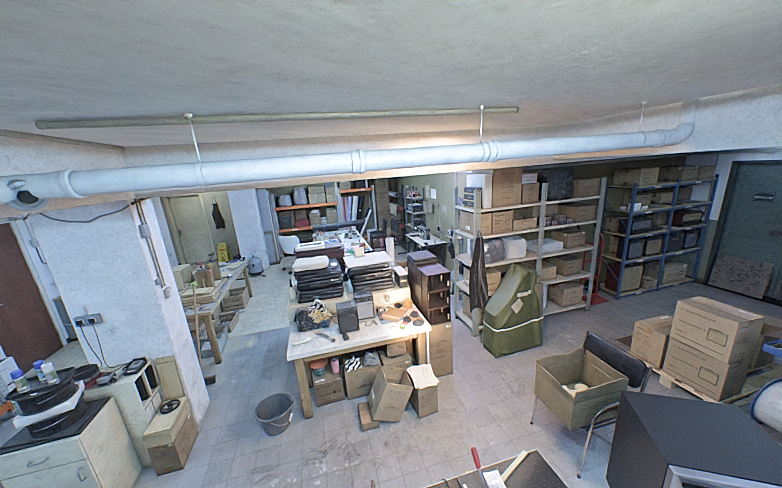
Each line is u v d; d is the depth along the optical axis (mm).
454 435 2615
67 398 1998
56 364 4144
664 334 2936
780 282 4262
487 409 2860
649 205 4645
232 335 4560
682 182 4493
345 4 541
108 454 2184
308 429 2788
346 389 3260
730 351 2453
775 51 1039
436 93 1284
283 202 8329
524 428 2631
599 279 5246
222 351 4156
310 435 2722
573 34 757
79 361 4174
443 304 3150
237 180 1412
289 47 707
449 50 802
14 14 497
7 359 3429
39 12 496
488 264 3827
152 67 765
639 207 4443
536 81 1207
